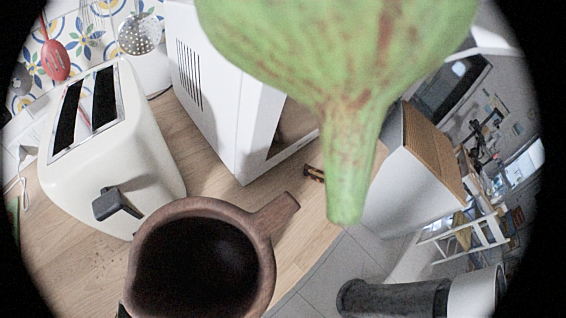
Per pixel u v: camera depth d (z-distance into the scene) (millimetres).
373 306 572
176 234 142
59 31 109
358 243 1118
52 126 91
